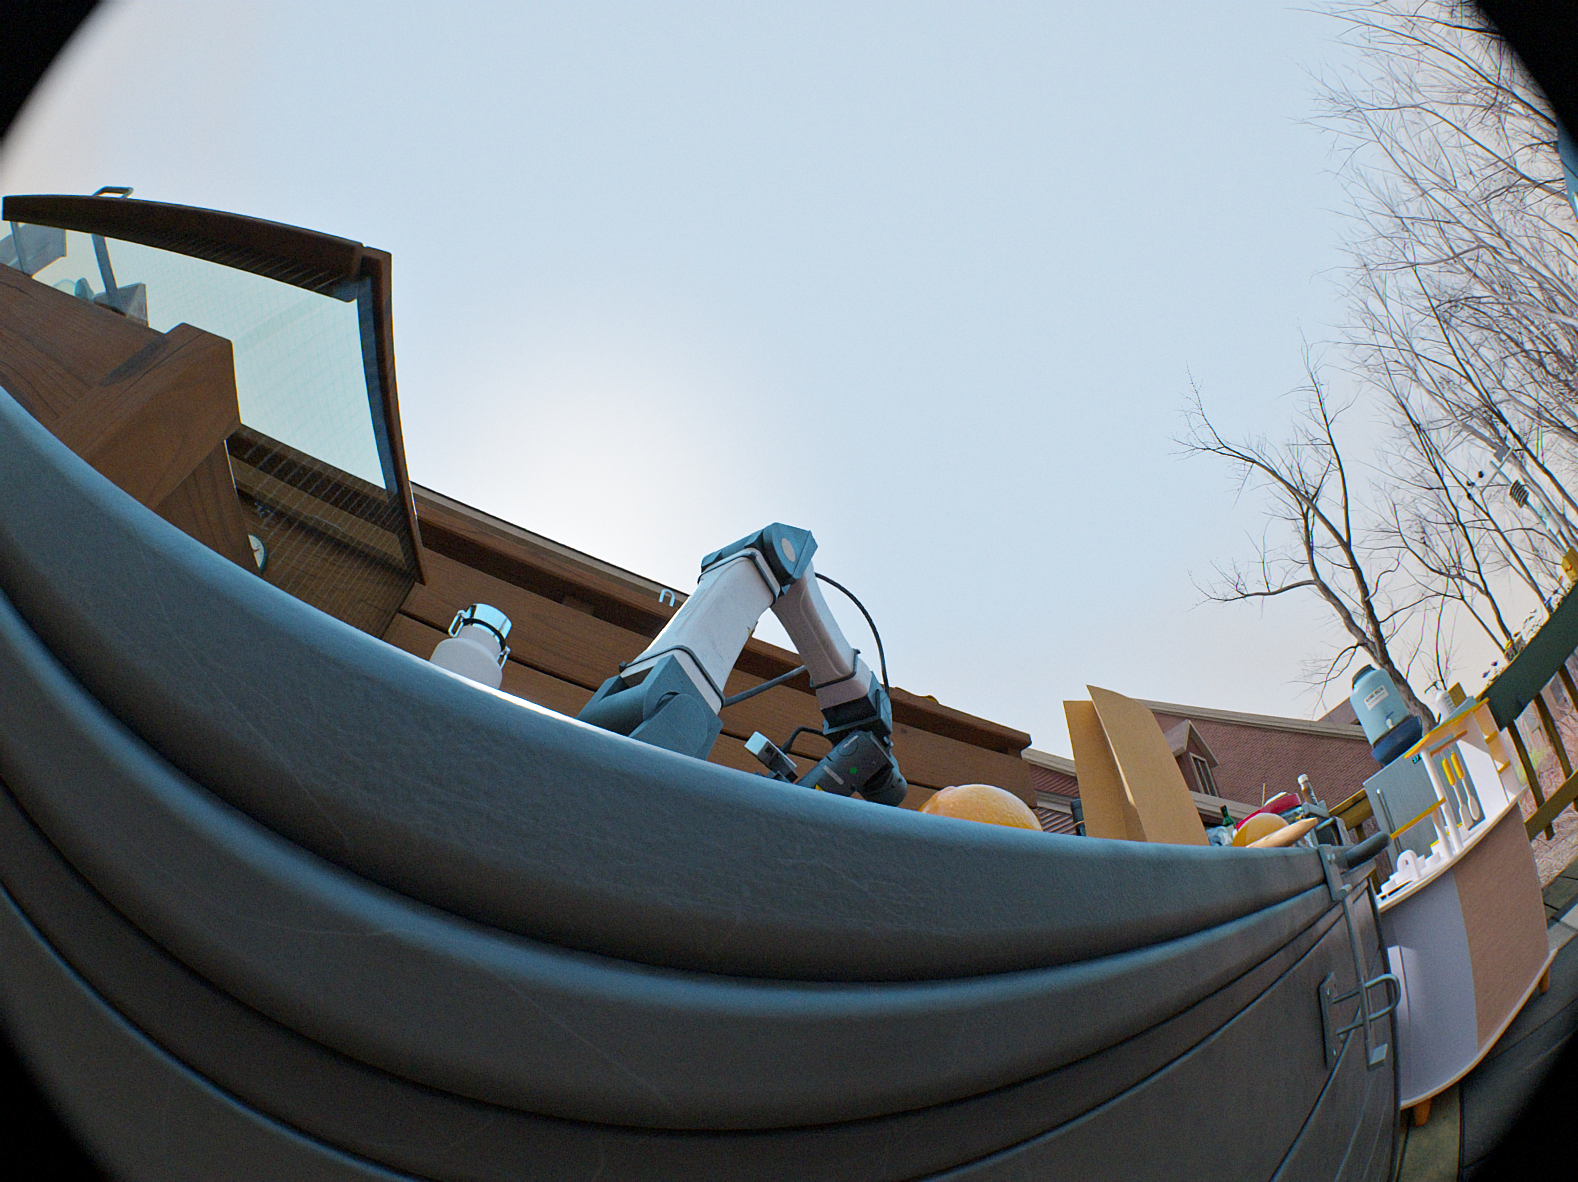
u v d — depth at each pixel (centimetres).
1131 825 49.5
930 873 6.5
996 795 24.9
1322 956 15.8
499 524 730.0
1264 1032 9.7
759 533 52.2
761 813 6.0
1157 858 9.3
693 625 38.8
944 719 116.4
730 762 84.5
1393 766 80.7
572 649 82.7
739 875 5.3
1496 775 29.2
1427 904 28.1
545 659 78.9
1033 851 7.7
